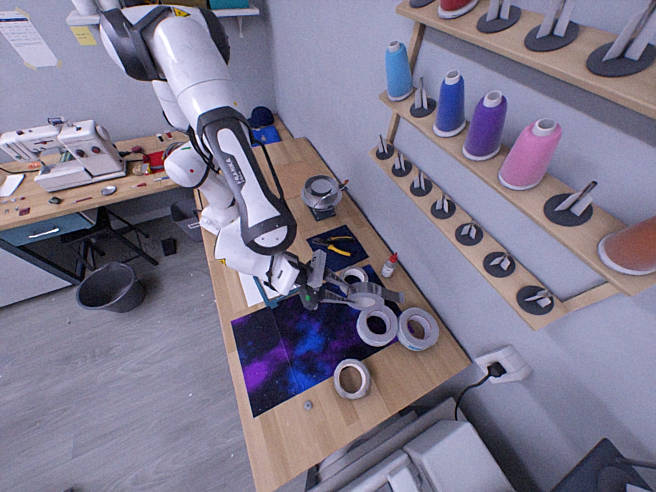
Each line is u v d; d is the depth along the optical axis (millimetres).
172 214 1791
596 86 268
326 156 1292
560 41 300
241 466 1216
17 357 1455
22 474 1153
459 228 556
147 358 1490
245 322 770
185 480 1174
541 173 361
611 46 272
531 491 701
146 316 1644
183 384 1417
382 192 904
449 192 613
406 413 1159
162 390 1394
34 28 1109
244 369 690
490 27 355
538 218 372
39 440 1232
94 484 1148
